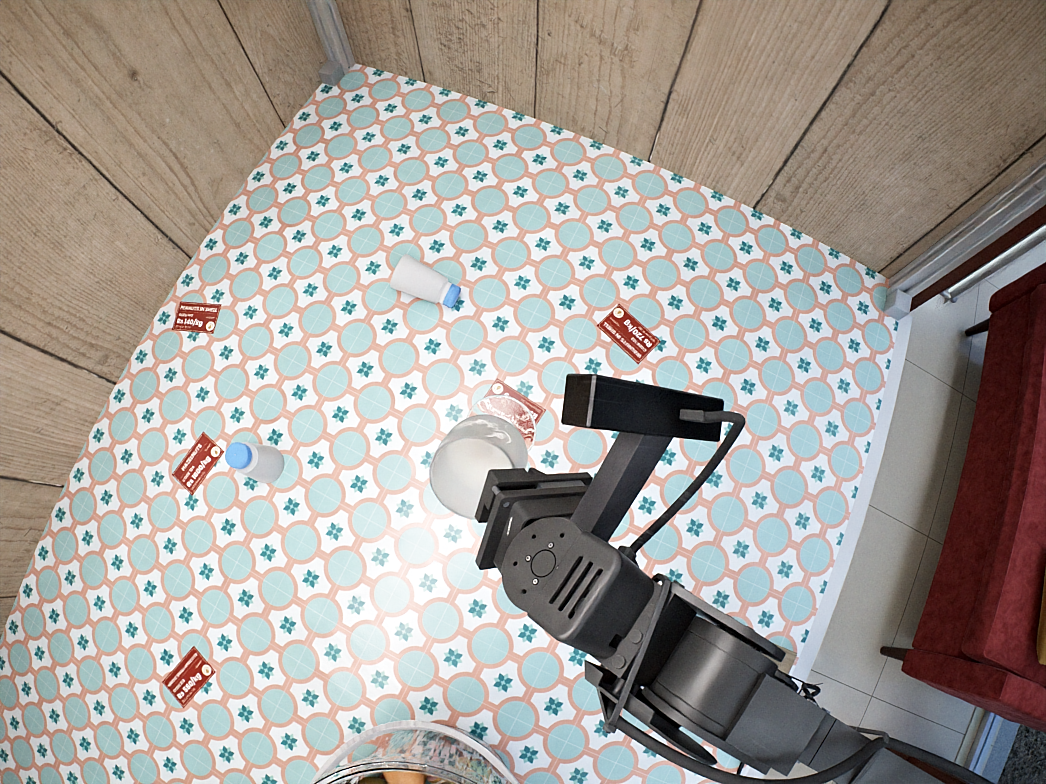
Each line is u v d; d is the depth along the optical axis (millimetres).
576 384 301
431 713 736
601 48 767
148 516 814
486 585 783
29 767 694
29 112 511
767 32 606
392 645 762
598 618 260
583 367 865
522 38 815
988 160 574
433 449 836
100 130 626
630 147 950
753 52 646
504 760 716
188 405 861
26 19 443
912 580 1597
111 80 601
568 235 925
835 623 1575
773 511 800
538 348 874
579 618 254
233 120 865
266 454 782
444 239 928
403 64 996
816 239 918
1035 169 526
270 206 957
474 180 958
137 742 716
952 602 1275
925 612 1371
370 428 846
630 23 699
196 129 796
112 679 743
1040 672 1033
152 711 731
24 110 503
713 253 914
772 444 827
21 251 591
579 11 717
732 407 844
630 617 282
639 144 931
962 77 502
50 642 756
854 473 811
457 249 922
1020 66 441
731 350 868
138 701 735
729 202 941
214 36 725
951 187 651
